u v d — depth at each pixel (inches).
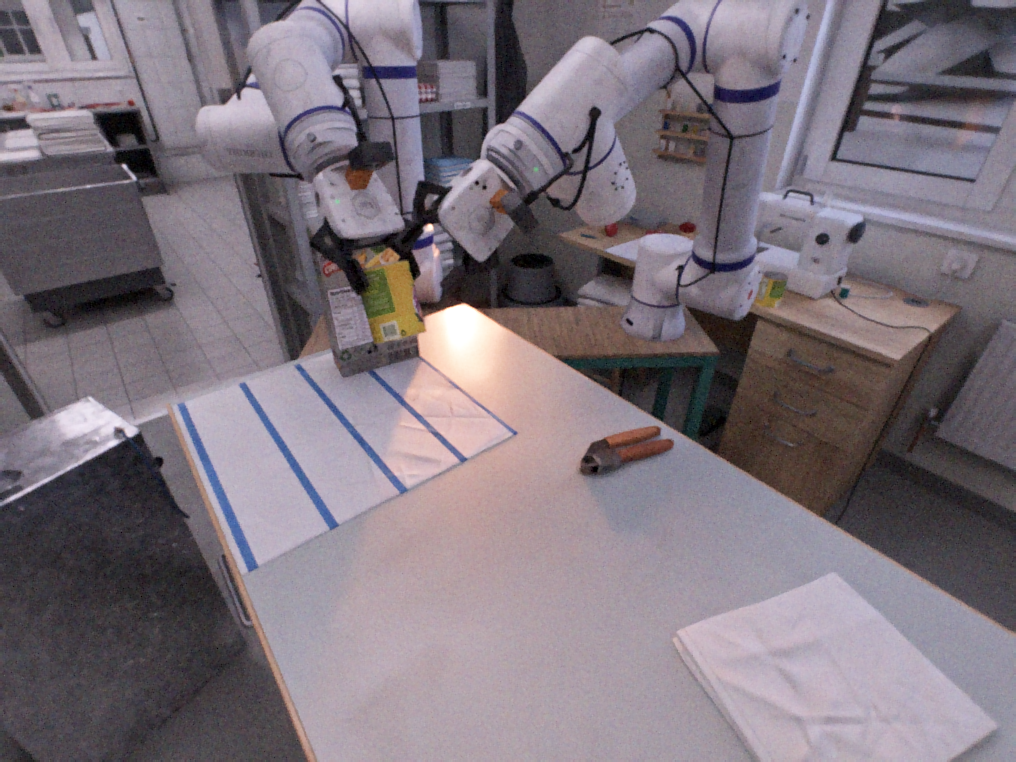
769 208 72.14
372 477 34.55
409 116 50.16
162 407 100.25
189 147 245.37
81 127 132.21
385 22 45.55
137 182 135.10
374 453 36.52
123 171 137.34
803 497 73.74
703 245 53.18
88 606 43.81
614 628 25.76
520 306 119.39
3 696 40.31
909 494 80.36
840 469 68.07
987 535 73.78
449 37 97.91
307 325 105.73
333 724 22.26
